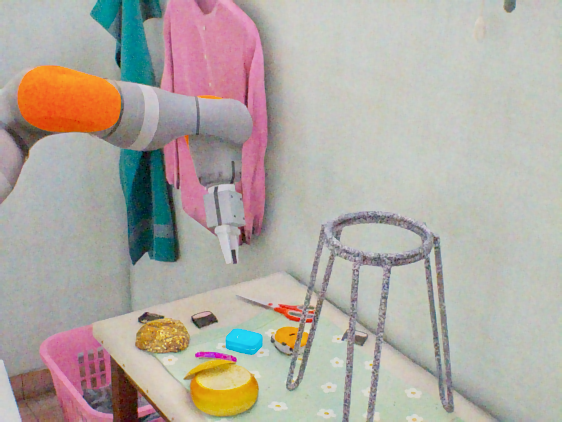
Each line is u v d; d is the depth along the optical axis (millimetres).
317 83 2113
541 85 1576
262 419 1784
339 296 2206
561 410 1683
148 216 2939
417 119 1854
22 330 3110
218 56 2315
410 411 1821
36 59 2818
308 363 1968
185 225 2822
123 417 2148
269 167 2355
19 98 1770
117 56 2745
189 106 1958
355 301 1545
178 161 2635
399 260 1542
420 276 1941
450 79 1755
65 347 3028
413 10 1803
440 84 1780
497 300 1765
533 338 1706
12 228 2965
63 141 2958
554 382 1684
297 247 2318
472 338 1844
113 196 3124
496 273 1753
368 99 1971
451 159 1795
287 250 2361
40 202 2987
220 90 2340
